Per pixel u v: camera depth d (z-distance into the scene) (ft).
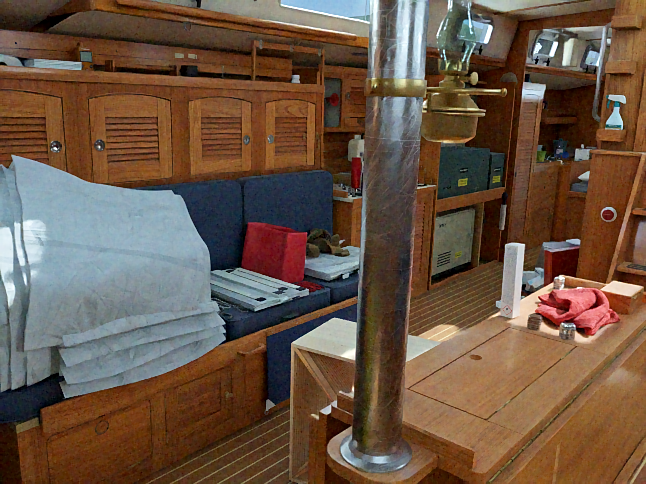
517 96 15.078
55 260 5.247
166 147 8.379
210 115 8.855
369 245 2.657
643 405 5.200
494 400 3.551
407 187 2.577
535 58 16.258
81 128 7.410
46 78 6.967
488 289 13.676
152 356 5.976
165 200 6.944
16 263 5.081
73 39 7.951
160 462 6.694
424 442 3.037
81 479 5.968
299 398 6.454
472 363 4.055
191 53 9.368
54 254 5.299
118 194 6.652
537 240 18.049
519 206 16.475
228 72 9.974
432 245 13.199
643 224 9.572
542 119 20.278
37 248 5.271
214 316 6.613
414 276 12.848
